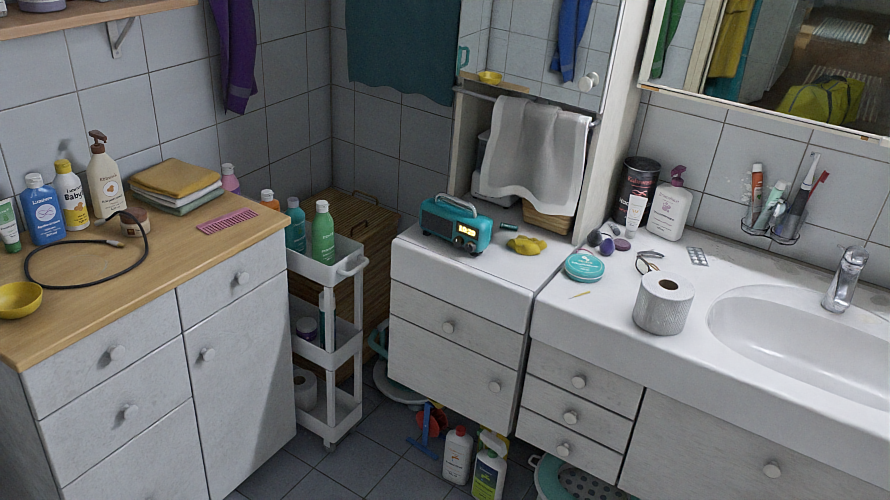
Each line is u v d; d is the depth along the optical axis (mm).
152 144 1853
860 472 1316
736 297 1641
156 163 1885
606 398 1598
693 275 1695
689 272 1706
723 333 1647
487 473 2012
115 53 1667
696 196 1859
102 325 1374
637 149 1895
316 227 1834
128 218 1606
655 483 1624
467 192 1999
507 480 2172
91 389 1426
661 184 1822
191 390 1696
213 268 1610
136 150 1817
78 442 1439
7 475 1620
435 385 1885
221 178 2111
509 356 1689
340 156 2525
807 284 1695
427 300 1764
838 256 1725
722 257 1780
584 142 1581
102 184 1653
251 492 2068
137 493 1644
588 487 1990
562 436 1725
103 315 1376
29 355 1263
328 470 2158
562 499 1889
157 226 1683
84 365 1386
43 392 1325
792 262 1782
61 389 1358
